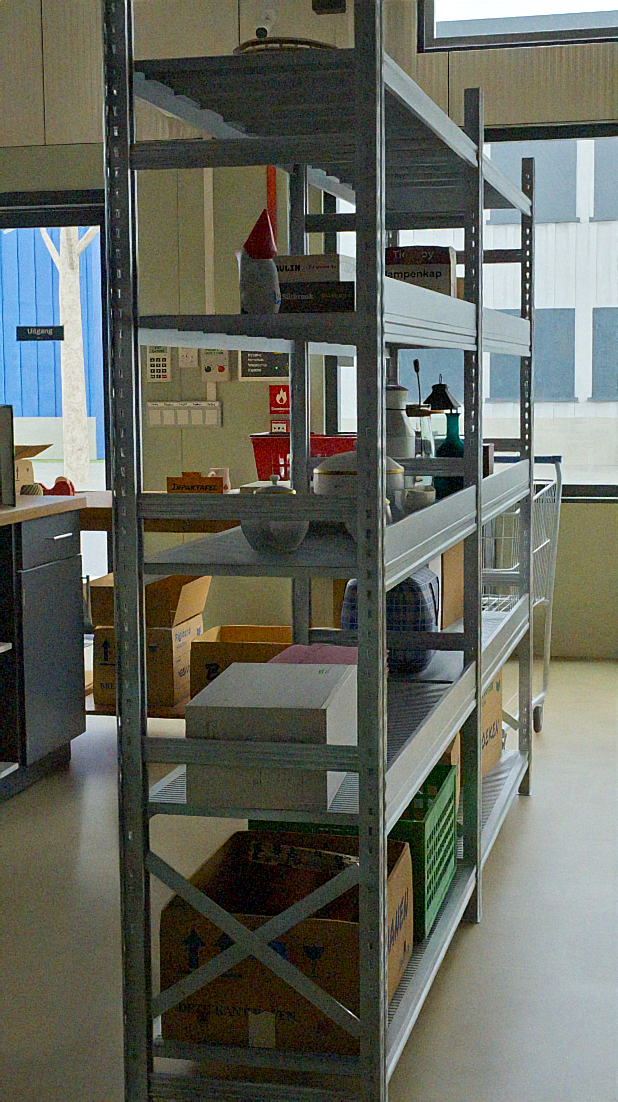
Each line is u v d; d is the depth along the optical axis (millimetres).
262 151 2594
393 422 3967
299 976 2723
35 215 8055
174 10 7649
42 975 3549
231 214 7685
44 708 5172
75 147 7836
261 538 2891
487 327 3920
